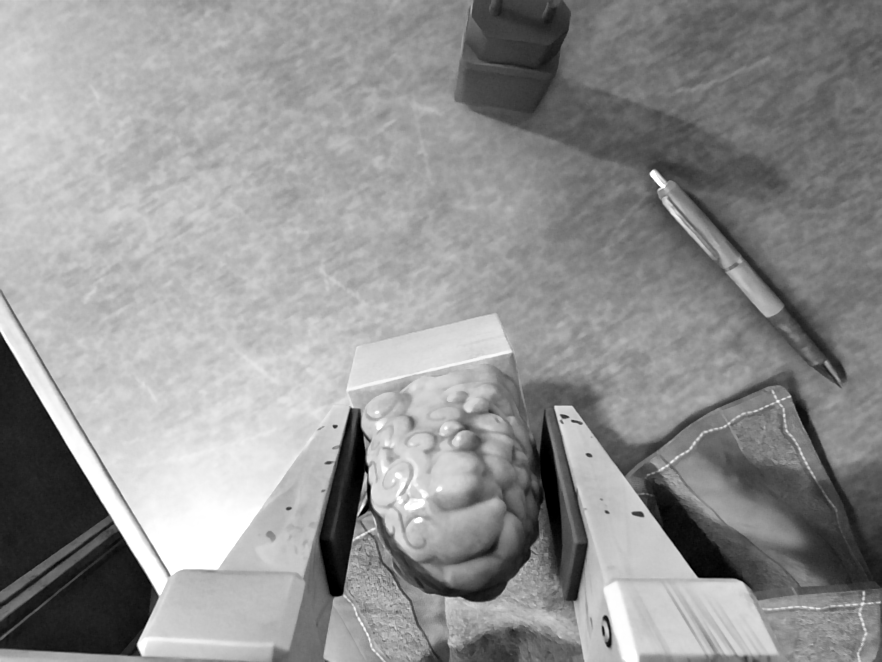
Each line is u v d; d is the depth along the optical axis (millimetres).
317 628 81
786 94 259
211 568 280
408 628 262
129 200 267
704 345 269
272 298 270
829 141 261
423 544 84
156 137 265
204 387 274
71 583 729
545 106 261
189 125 264
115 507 278
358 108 263
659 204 264
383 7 259
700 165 262
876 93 259
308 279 269
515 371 111
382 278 268
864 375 269
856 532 275
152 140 265
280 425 274
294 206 266
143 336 272
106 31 261
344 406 108
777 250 265
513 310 269
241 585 69
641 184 263
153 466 277
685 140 262
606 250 266
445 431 92
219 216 267
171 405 274
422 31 260
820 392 270
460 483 83
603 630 66
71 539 1217
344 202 266
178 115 264
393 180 265
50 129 265
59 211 268
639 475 269
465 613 249
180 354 272
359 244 267
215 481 277
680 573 72
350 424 104
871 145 261
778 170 262
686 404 271
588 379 271
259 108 263
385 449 94
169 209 267
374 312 270
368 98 262
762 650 60
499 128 262
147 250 269
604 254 266
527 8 192
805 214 263
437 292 269
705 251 258
